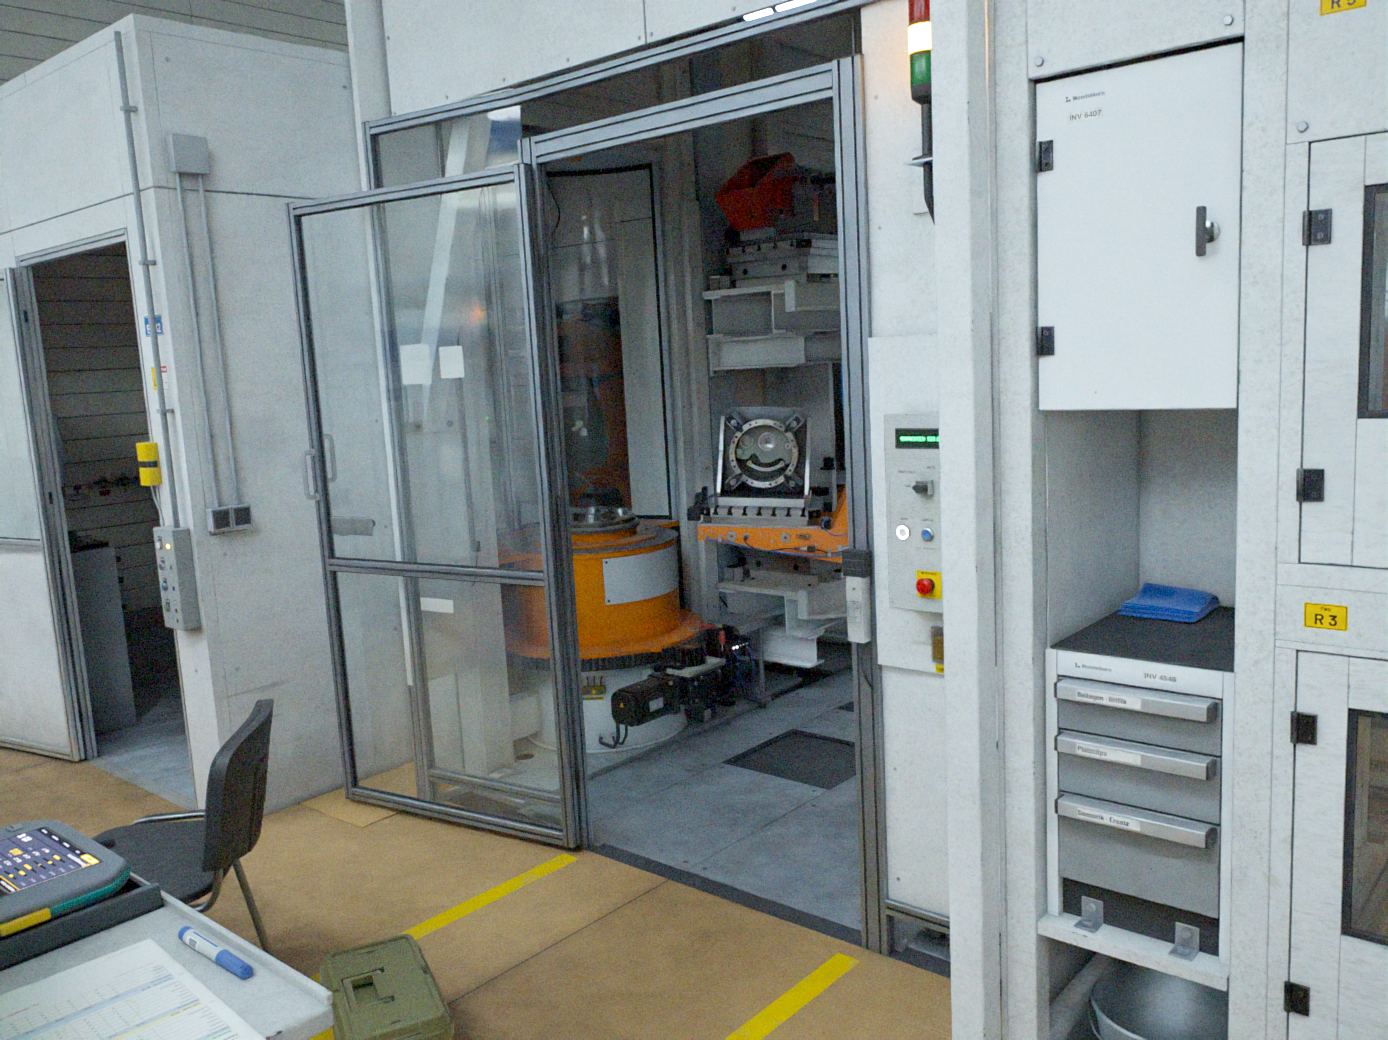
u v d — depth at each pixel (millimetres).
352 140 4324
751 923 3215
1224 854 1915
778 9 4695
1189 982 2318
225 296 3984
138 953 1248
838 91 2725
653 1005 2834
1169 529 2371
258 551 4130
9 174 4560
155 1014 1125
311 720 4330
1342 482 1684
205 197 3912
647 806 4078
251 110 4018
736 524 4665
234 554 4062
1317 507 1710
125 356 7419
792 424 4713
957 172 1920
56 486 4789
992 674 2075
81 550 5213
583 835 3755
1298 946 1821
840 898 3320
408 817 4110
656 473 5515
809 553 4621
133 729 5329
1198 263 1787
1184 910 1995
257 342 4083
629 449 5612
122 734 5261
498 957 3104
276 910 3447
